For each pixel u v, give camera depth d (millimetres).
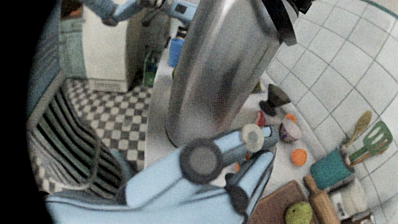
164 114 263
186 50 124
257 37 103
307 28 474
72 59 496
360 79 293
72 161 129
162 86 320
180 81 145
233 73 127
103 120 774
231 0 81
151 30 1175
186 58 127
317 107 459
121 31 634
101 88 870
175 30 870
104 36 557
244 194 54
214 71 123
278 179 286
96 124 699
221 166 58
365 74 273
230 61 117
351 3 241
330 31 374
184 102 155
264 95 614
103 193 261
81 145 188
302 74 523
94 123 687
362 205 158
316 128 457
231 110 172
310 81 488
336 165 268
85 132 223
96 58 631
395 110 171
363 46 259
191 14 327
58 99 87
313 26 444
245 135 74
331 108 404
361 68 284
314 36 449
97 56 627
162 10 271
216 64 119
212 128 184
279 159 341
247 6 82
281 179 290
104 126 752
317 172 320
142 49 1301
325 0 349
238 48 108
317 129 453
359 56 283
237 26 95
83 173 174
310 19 450
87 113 671
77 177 137
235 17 89
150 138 207
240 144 70
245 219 58
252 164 78
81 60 606
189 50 121
